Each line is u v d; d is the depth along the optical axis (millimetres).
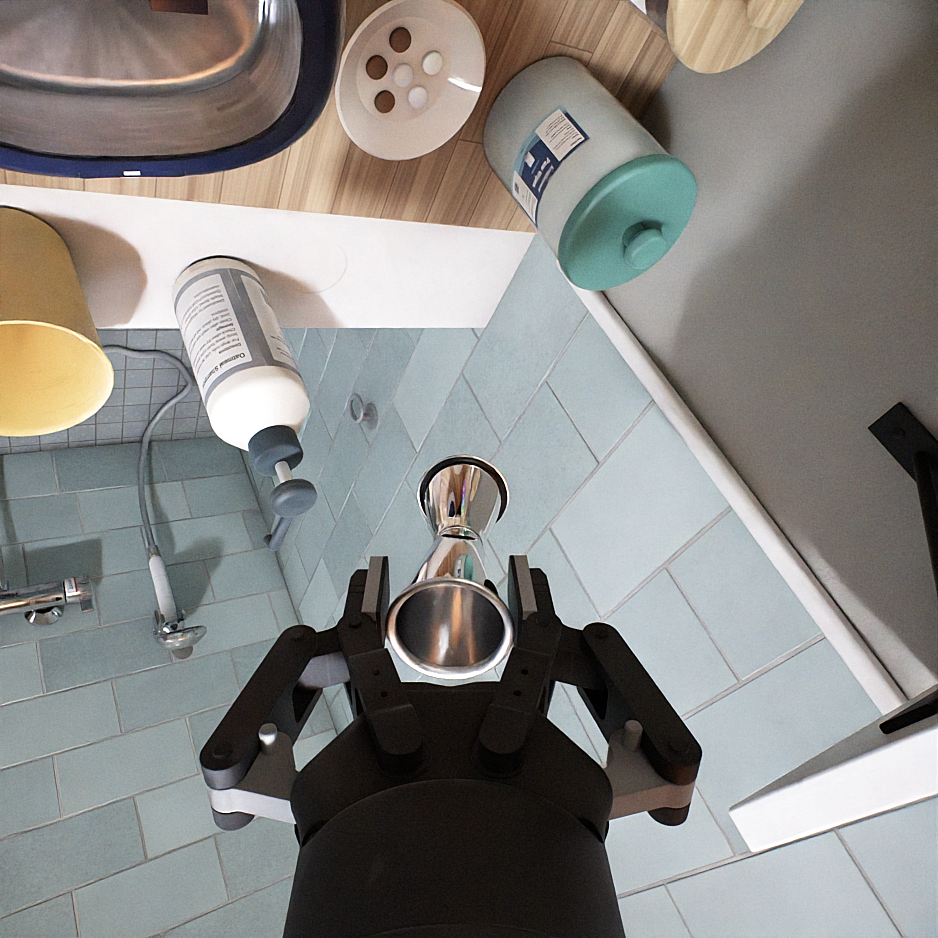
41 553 1268
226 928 1033
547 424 680
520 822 142
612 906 143
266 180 461
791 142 457
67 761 1086
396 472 957
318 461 1190
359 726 195
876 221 420
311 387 1178
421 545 921
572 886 136
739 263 499
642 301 576
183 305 521
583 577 663
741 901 552
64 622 1210
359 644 223
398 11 395
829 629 459
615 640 225
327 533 1194
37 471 1363
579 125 437
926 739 234
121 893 1012
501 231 643
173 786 1120
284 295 598
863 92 418
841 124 430
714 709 552
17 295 395
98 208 470
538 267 664
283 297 599
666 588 579
